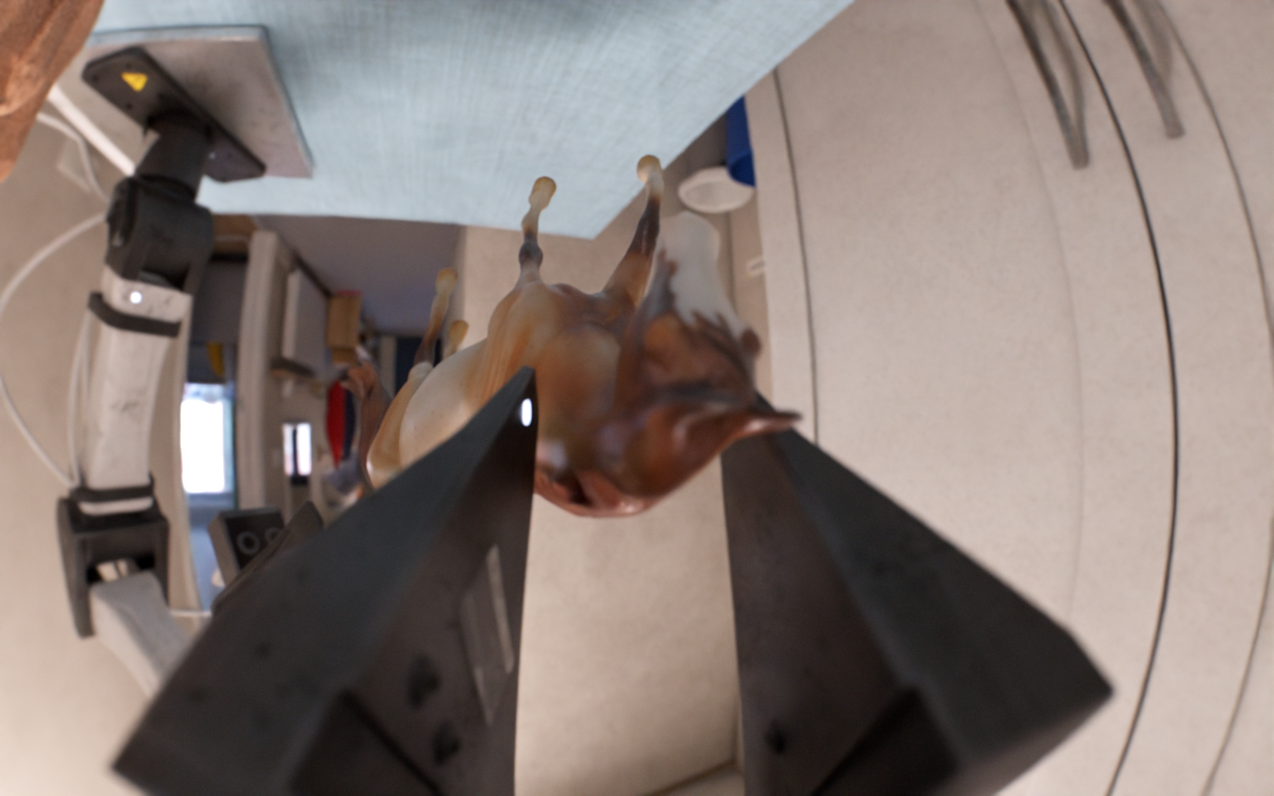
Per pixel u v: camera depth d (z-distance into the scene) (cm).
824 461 5.8
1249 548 12.0
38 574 42.0
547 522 123.3
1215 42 11.3
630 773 125.5
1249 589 11.4
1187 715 12.6
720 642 146.5
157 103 19.5
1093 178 22.2
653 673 133.5
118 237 18.3
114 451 20.8
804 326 52.1
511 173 45.2
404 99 30.7
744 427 6.3
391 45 24.5
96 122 18.7
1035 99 25.1
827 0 22.2
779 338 56.1
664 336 6.4
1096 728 18.3
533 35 25.9
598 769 120.7
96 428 19.7
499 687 6.0
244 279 207.3
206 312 195.0
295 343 233.5
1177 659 14.7
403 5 21.2
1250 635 10.5
